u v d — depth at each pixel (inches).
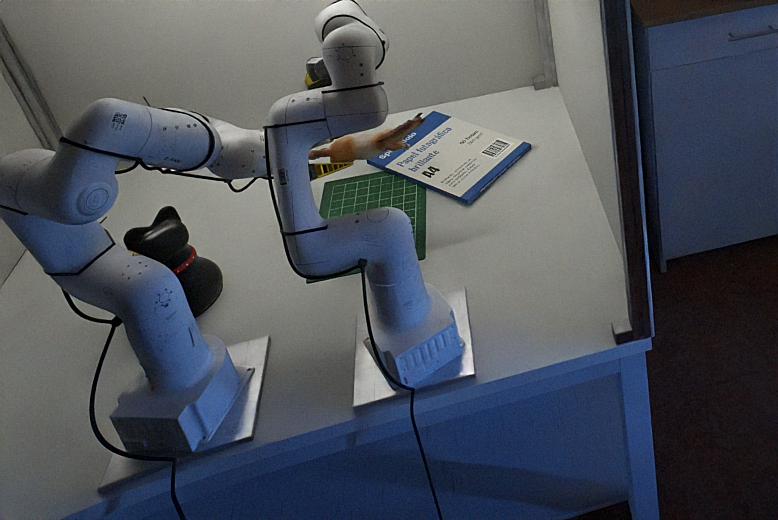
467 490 64.25
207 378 48.10
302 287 58.41
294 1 70.10
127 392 47.92
